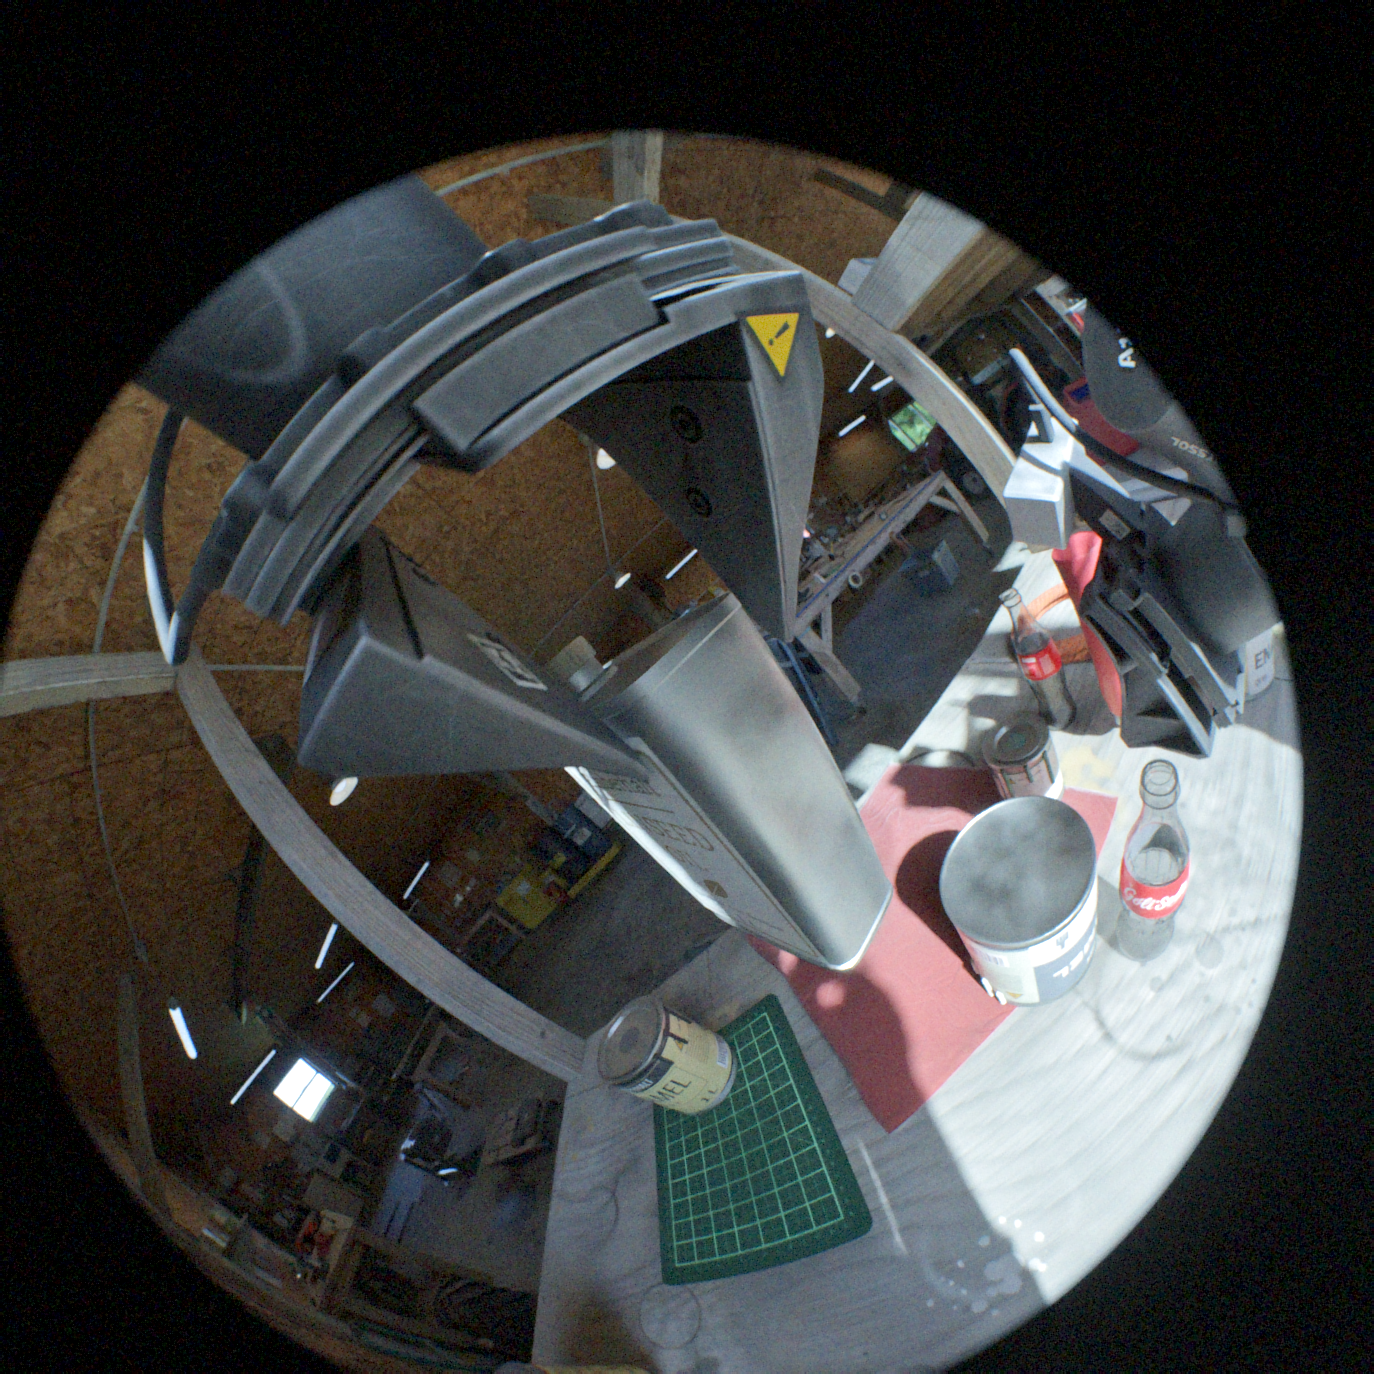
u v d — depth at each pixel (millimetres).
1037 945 115
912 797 420
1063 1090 82
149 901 602
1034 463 54
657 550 4257
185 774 690
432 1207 1503
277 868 1705
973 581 2178
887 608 3539
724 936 560
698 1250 160
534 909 6170
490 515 1415
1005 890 149
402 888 6522
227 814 1030
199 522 308
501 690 52
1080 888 103
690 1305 105
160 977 689
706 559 87
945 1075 168
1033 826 152
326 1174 1992
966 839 198
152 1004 600
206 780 819
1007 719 257
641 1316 105
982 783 323
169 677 306
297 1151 2088
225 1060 1643
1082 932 105
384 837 3566
